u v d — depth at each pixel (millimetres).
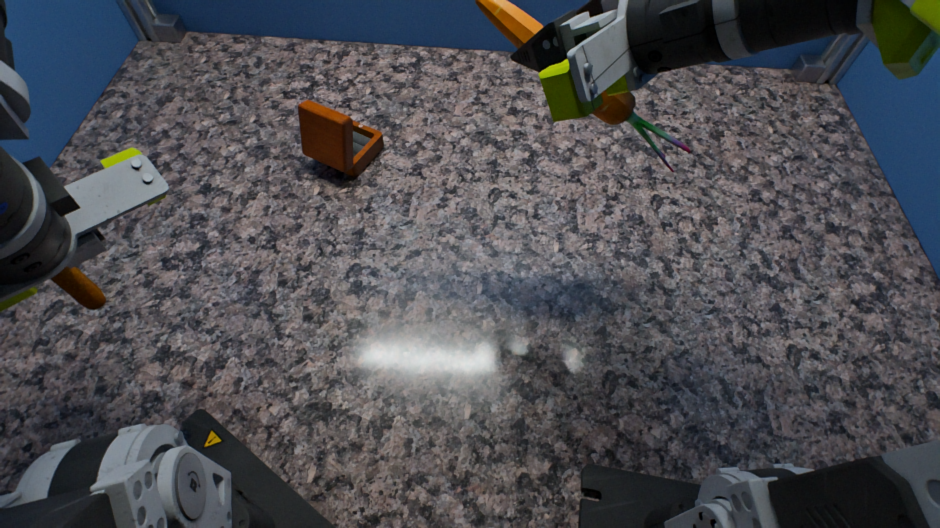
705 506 285
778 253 555
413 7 687
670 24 265
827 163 635
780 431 448
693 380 471
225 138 620
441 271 527
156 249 528
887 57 212
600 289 522
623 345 488
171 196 568
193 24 724
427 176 598
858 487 187
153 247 530
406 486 413
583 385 465
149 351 467
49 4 569
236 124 634
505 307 506
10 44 255
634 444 438
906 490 169
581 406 454
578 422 446
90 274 509
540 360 477
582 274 531
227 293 503
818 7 230
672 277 533
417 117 653
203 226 547
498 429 440
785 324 507
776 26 245
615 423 447
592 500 403
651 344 490
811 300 524
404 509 403
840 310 519
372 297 507
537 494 413
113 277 508
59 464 258
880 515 178
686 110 680
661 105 684
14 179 215
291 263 525
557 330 494
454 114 659
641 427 446
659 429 445
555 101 283
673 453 435
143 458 266
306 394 451
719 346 491
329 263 527
